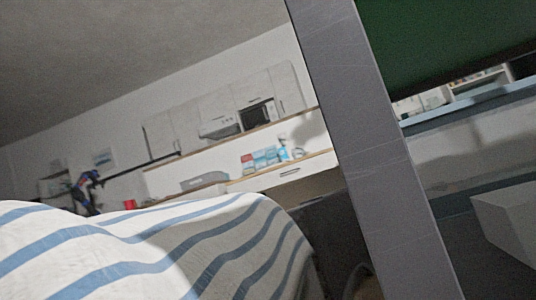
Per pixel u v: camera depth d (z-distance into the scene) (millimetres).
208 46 4384
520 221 761
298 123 2661
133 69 4386
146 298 303
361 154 221
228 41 4413
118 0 3106
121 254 322
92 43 3606
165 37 3900
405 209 212
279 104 4029
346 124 225
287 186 2656
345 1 229
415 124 1898
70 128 5269
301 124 2654
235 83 4201
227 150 2814
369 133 220
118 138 5018
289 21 4391
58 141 5317
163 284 356
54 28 3225
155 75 4723
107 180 4148
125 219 491
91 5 3069
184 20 3695
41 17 3053
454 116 1854
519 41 1381
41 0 2876
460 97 3796
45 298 259
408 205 211
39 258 278
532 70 3538
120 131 5015
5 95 4124
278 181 2251
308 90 4280
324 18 233
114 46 3775
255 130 2754
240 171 2771
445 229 1349
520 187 967
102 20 3303
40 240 290
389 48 983
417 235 209
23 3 2870
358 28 226
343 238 1765
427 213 208
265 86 4091
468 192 1814
